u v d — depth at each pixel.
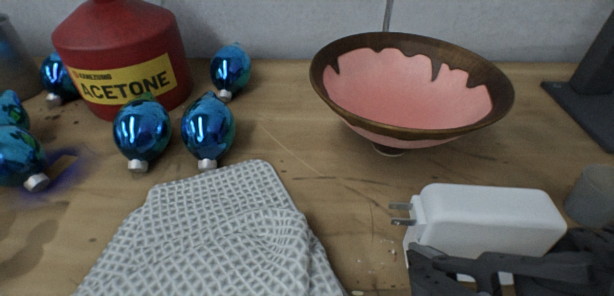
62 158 0.345
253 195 0.296
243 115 0.399
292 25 0.486
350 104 0.327
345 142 0.356
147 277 0.213
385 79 0.356
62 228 0.277
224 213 0.276
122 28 0.339
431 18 0.465
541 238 0.187
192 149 0.310
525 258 0.147
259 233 0.255
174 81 0.396
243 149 0.350
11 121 0.333
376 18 0.470
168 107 0.403
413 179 0.312
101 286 0.213
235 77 0.406
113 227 0.276
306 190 0.304
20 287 0.238
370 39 0.353
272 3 0.466
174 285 0.209
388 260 0.248
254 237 0.244
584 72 0.398
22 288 0.237
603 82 0.392
